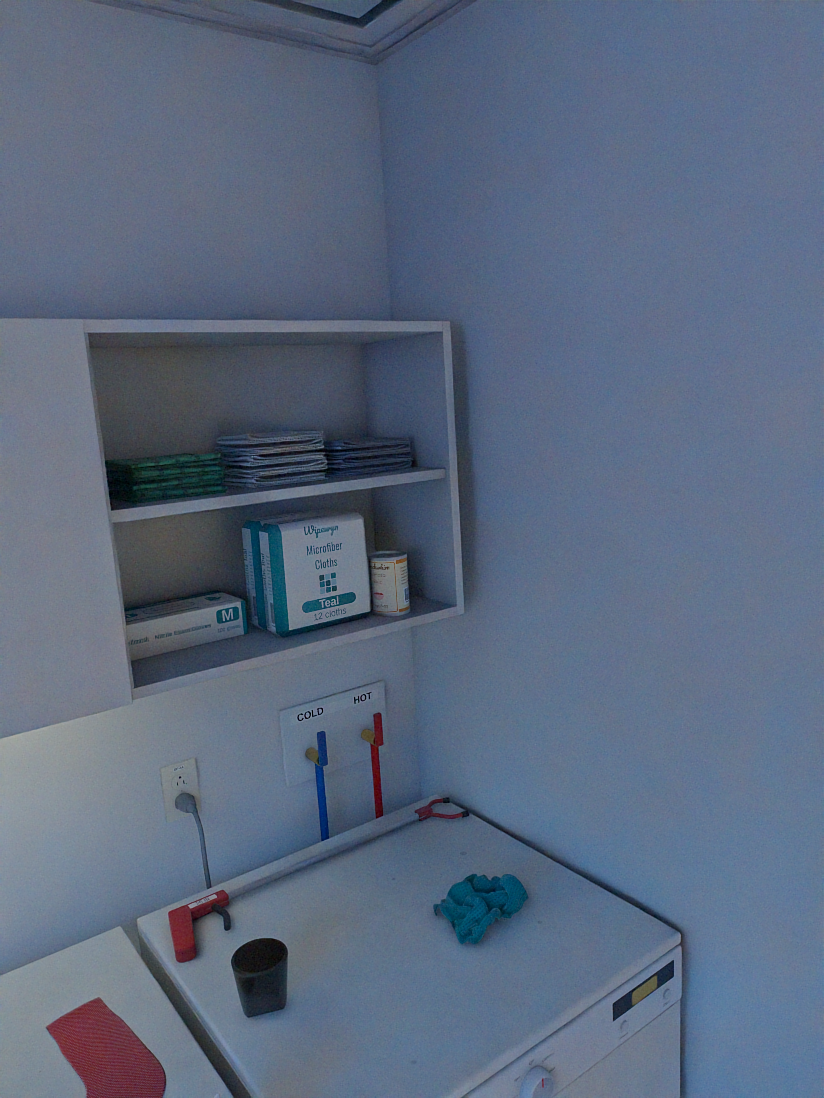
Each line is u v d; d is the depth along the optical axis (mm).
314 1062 1119
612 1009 1246
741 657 1204
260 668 1665
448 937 1360
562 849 1589
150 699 1535
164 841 1586
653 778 1376
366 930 1390
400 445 1561
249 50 1501
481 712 1724
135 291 1431
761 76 1045
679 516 1251
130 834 1543
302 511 1669
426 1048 1132
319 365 1652
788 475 1101
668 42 1140
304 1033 1172
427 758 1917
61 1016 1224
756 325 1104
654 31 1154
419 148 1593
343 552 1484
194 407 1509
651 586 1315
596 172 1271
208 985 1281
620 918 1382
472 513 1643
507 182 1423
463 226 1529
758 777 1214
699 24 1100
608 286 1288
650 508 1292
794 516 1104
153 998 1259
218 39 1465
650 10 1154
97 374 1401
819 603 1096
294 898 1492
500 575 1605
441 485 1565
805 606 1112
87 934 1517
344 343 1654
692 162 1140
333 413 1685
